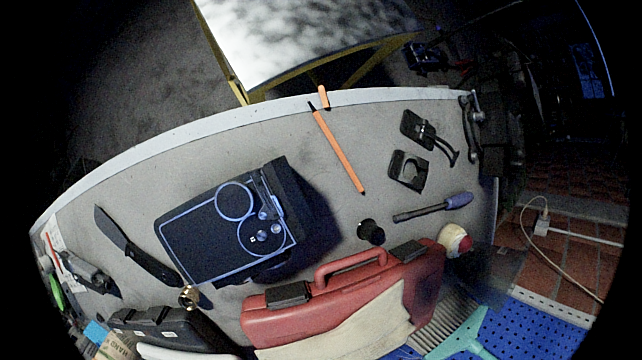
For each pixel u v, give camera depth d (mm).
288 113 214
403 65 1316
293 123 218
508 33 2291
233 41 200
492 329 241
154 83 736
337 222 247
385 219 273
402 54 1309
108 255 124
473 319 263
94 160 523
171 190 173
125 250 132
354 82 683
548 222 437
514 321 208
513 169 657
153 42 660
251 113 200
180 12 687
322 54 245
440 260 249
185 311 162
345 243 253
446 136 310
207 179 189
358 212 256
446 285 371
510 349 135
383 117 258
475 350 180
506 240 601
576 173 549
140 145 151
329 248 246
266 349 160
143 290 150
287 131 216
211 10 176
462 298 348
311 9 230
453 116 316
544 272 282
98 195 120
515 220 688
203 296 190
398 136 269
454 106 317
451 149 280
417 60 1197
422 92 282
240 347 209
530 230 540
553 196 587
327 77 1120
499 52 1885
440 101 300
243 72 212
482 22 2042
